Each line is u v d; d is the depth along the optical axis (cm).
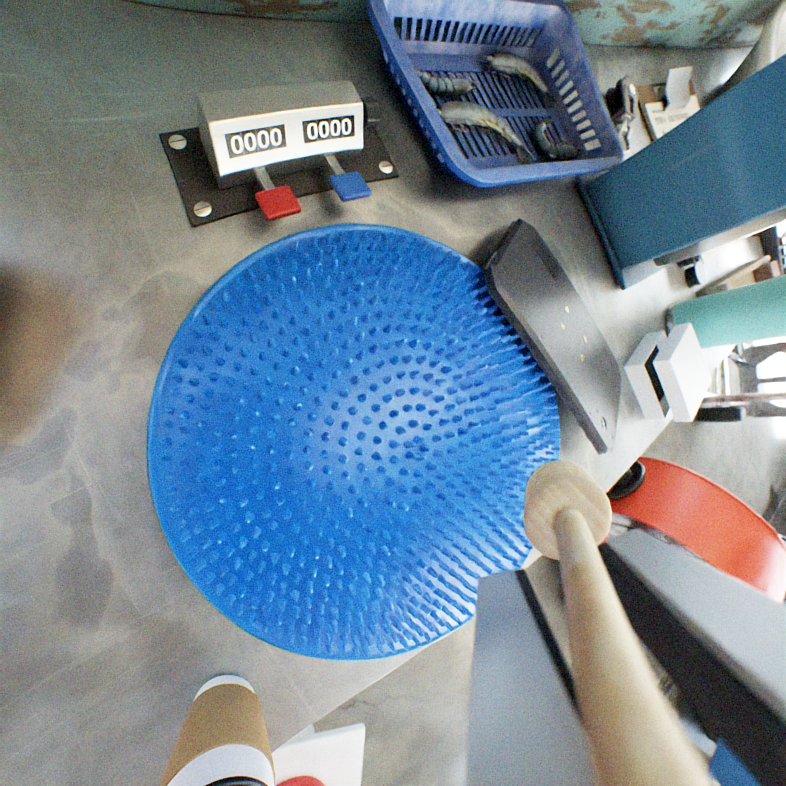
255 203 25.7
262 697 23.7
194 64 24.4
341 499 21.5
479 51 36.0
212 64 25.0
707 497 84.7
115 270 21.9
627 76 44.3
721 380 173.8
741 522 80.4
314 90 23.1
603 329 41.0
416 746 114.4
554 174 32.8
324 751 43.7
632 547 5.3
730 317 39.4
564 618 146.3
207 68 24.8
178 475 20.1
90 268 21.2
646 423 43.9
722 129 28.0
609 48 48.9
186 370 20.7
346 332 23.3
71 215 20.8
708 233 31.6
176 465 20.1
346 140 26.1
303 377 22.0
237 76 25.7
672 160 31.5
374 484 22.7
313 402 22.0
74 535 20.0
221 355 21.2
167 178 23.4
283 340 22.1
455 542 25.1
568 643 147.3
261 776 15.5
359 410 22.7
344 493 22.1
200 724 17.8
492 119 34.2
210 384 20.8
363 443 22.6
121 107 22.3
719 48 65.1
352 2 28.6
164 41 23.7
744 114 27.2
